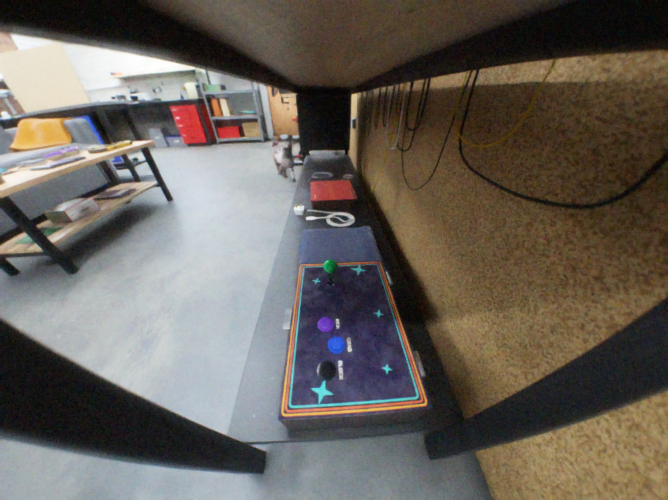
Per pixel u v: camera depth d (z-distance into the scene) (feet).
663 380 0.333
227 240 3.701
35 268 3.077
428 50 1.161
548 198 0.899
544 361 0.933
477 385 1.416
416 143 2.277
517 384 1.084
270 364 1.451
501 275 1.201
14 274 2.921
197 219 4.363
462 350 1.594
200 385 1.805
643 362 0.367
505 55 0.699
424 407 0.969
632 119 0.573
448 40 0.944
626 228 0.622
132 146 3.928
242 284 2.827
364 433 1.135
